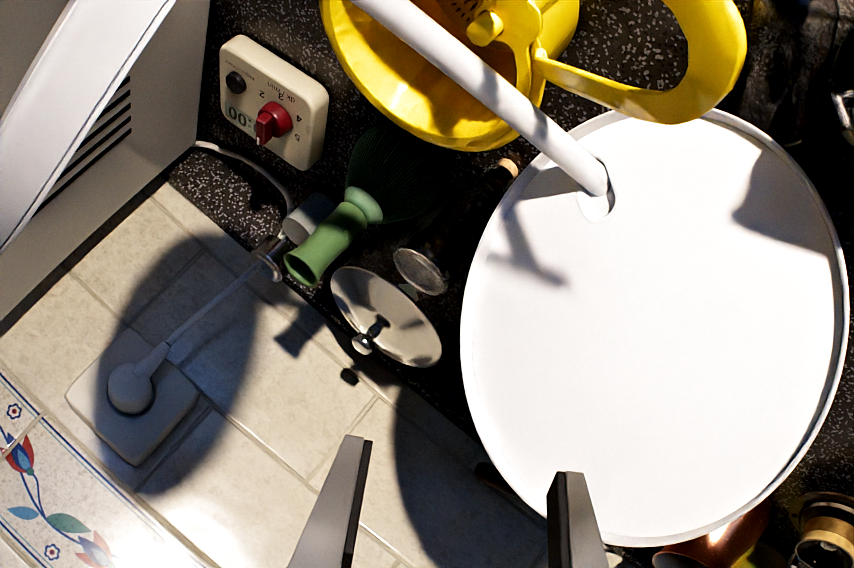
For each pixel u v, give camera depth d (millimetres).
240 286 677
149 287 650
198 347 643
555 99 425
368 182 502
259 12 524
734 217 308
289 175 656
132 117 544
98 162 544
